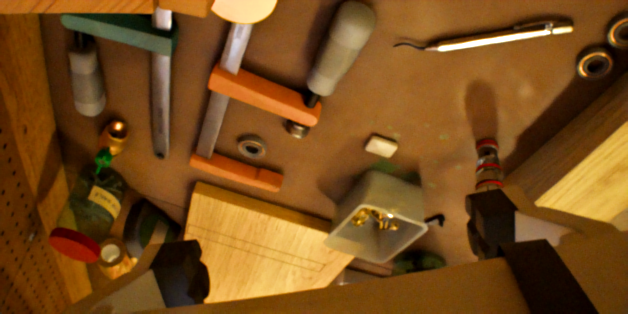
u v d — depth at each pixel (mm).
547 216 113
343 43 386
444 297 79
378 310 79
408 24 398
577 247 85
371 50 426
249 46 444
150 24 425
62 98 545
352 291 86
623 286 71
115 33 422
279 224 652
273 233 675
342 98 478
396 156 534
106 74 501
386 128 502
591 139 403
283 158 569
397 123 494
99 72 483
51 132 577
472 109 461
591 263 79
